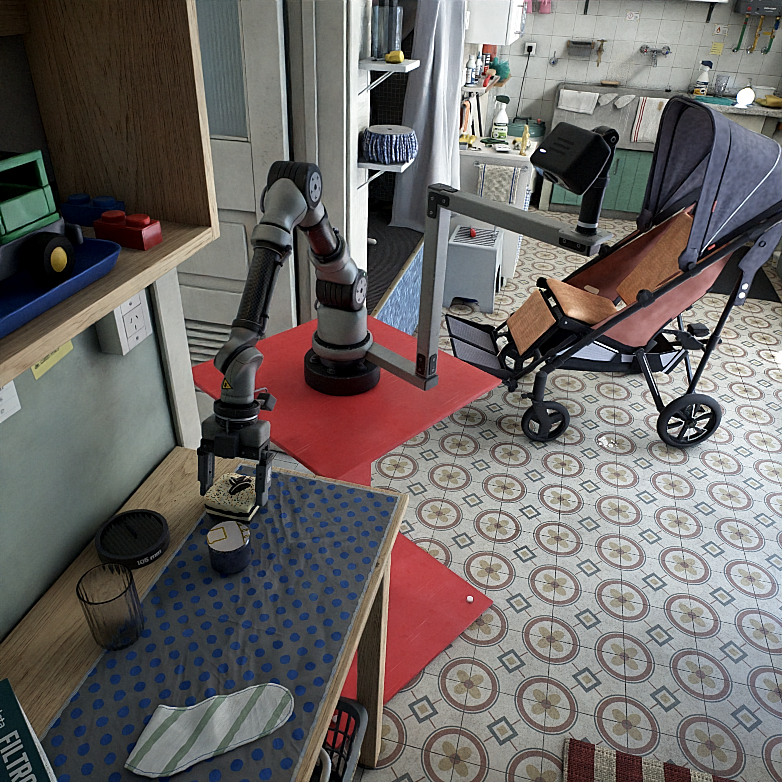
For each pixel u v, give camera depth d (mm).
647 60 4755
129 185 767
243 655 823
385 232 3203
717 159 2011
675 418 2471
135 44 676
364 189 2080
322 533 1008
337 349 1342
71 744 719
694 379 2440
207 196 748
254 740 731
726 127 1985
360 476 1577
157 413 1113
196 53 673
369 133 1886
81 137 750
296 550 976
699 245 2169
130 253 689
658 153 2398
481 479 2351
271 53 1680
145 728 726
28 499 842
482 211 1023
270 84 1722
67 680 785
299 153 1854
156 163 743
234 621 865
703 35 4583
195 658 817
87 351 907
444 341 3218
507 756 1515
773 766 1511
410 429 1287
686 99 2138
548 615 1859
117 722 743
